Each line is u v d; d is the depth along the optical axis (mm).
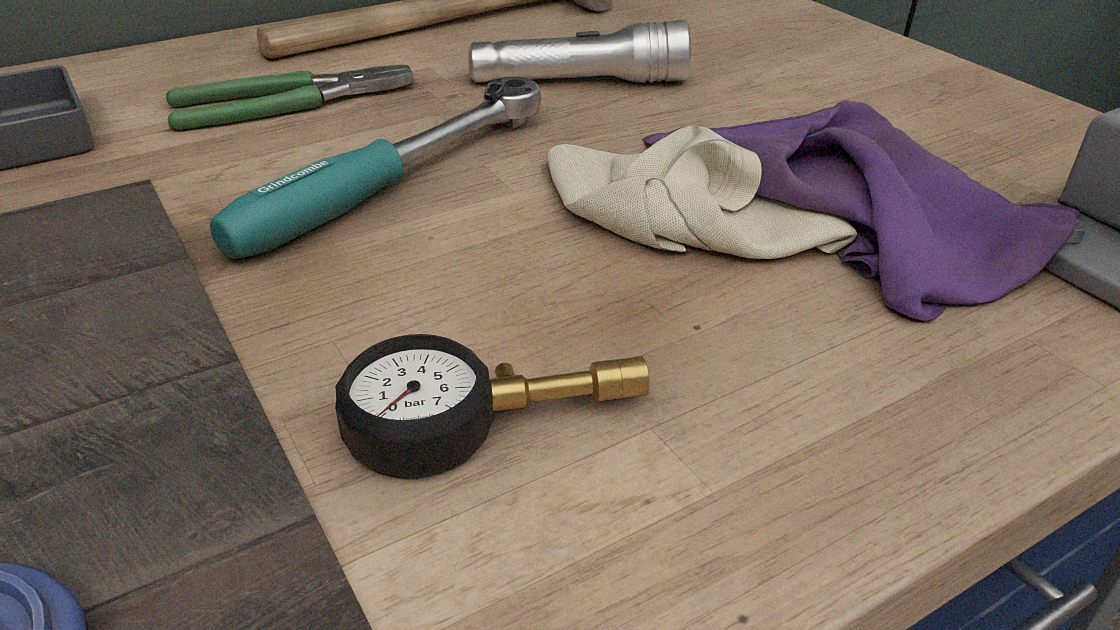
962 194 509
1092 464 363
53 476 348
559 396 373
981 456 365
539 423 377
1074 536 567
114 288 450
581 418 380
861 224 488
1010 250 462
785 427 377
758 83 679
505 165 566
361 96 651
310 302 446
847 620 303
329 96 632
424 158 573
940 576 330
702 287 460
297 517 333
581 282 462
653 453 364
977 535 332
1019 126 621
